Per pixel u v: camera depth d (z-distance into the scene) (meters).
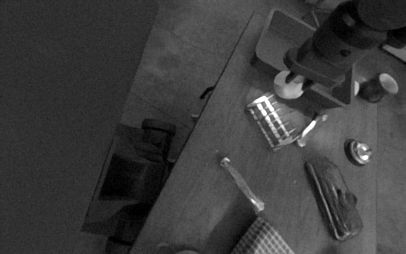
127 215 0.549
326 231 0.561
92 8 0.063
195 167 0.547
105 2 0.068
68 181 0.054
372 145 0.726
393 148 1.687
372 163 0.693
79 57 0.058
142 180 0.541
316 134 0.686
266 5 2.063
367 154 0.649
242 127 0.630
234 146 0.598
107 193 0.484
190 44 1.620
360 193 0.635
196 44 1.635
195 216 0.499
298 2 2.221
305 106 0.725
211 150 0.576
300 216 0.560
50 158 0.050
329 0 2.095
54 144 0.051
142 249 0.448
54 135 0.051
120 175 0.537
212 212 0.512
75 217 0.055
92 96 0.062
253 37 0.805
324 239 0.551
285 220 0.546
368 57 2.118
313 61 0.398
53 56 0.052
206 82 1.509
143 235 0.458
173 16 1.699
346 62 0.352
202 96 1.406
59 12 0.054
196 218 0.498
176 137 1.287
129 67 0.077
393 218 1.421
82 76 0.059
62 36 0.054
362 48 0.323
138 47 0.082
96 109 0.063
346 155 0.678
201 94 1.424
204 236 0.486
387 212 1.429
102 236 0.999
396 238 1.365
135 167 0.559
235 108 0.652
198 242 0.478
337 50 0.342
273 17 0.820
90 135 0.060
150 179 0.584
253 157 0.598
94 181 0.061
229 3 1.938
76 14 0.058
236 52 0.751
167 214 0.486
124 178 0.548
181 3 1.784
